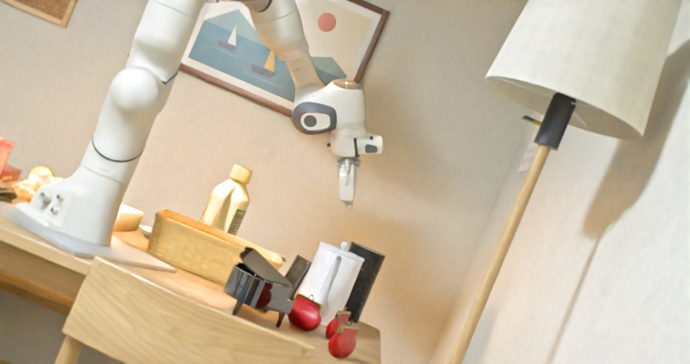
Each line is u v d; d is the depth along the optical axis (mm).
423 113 3095
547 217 2059
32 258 1848
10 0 3137
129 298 1471
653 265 1209
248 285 1814
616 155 1662
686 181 1220
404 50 3105
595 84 1327
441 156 3088
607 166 1695
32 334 3109
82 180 1952
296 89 2296
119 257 1910
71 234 1927
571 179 1972
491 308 2290
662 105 1499
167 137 3119
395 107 3099
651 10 1356
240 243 2359
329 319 2191
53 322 3109
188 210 3108
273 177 3103
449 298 3070
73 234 1928
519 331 1853
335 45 3094
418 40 3105
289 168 3103
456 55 3099
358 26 3094
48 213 1967
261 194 3102
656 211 1292
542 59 1351
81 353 3102
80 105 3132
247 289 1813
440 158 3088
